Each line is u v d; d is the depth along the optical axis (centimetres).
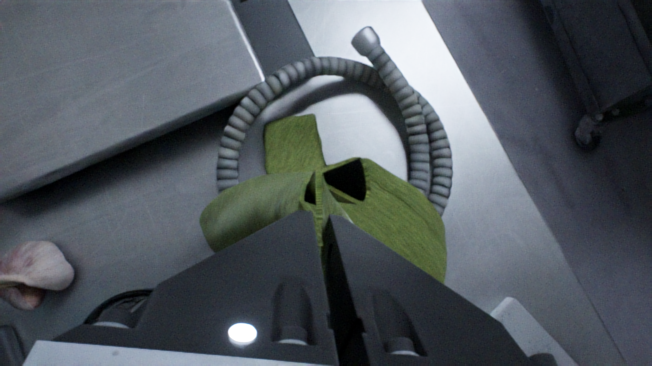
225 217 29.4
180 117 35.8
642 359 122.5
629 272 127.0
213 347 6.4
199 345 6.4
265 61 38.5
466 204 39.3
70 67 36.5
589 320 37.5
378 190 37.3
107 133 35.5
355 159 22.0
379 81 39.6
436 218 36.5
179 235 38.5
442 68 41.8
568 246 128.2
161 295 7.4
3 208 38.8
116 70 36.5
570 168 132.6
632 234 129.0
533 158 133.1
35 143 35.2
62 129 35.5
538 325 35.8
